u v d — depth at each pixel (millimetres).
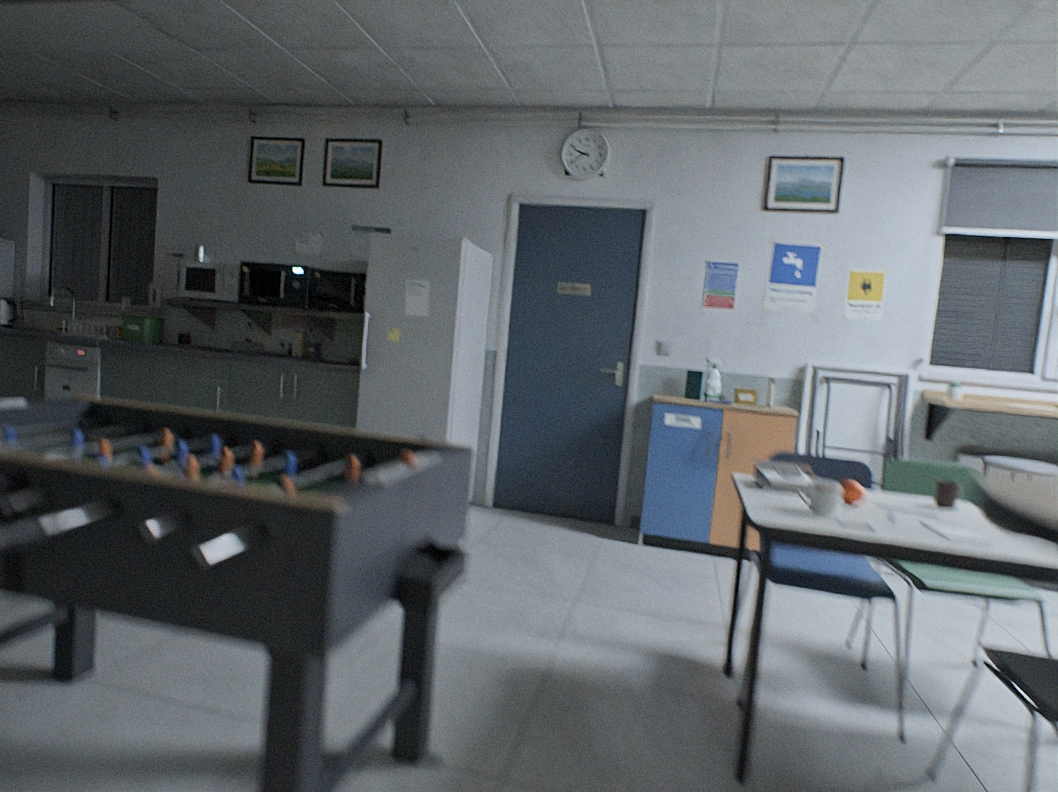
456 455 1686
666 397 4057
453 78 4057
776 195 4118
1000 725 2294
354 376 4180
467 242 3964
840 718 2246
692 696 2304
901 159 3961
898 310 4003
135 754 1748
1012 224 3823
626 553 3863
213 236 5013
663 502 3971
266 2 3297
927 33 3027
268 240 4913
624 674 2417
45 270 5520
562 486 4513
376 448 1856
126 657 2228
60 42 3996
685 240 4257
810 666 2616
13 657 2166
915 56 3255
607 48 3467
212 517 1148
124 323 4680
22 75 4708
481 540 3865
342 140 4728
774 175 4115
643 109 4276
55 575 1228
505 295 4521
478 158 4532
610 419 4419
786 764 1960
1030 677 1657
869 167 4001
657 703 2237
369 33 3557
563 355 4469
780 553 2555
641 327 4330
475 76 3995
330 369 4170
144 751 1763
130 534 1187
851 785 1888
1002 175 3822
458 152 4561
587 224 4392
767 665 2591
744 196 4166
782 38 3193
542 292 4480
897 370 3978
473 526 4136
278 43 3790
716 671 2504
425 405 3999
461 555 1519
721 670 2516
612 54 3532
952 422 3967
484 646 2539
